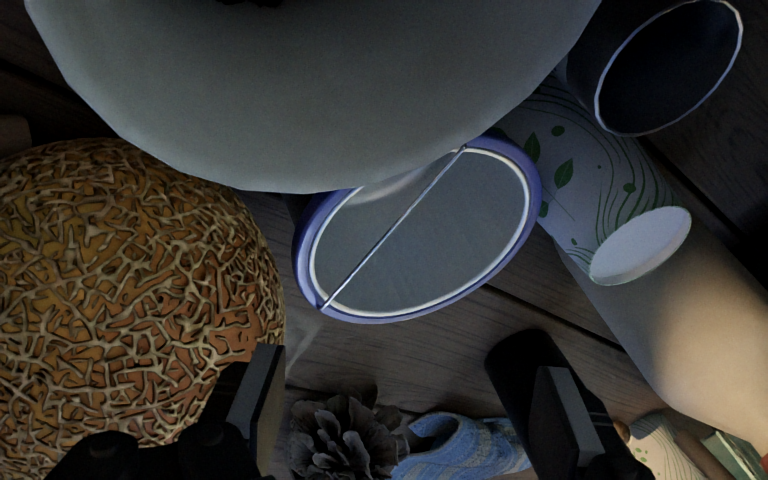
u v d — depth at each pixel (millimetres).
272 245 409
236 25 273
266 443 160
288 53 270
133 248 238
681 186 510
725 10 289
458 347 567
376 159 240
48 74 291
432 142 241
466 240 366
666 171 491
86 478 124
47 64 288
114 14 216
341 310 334
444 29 258
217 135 224
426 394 606
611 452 150
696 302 393
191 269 246
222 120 231
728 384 378
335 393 553
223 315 252
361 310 342
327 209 282
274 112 247
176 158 207
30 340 223
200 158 213
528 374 555
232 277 260
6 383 223
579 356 655
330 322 483
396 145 243
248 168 223
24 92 293
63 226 235
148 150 199
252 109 243
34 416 227
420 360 561
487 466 717
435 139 241
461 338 558
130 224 242
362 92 258
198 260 249
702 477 773
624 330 427
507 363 570
